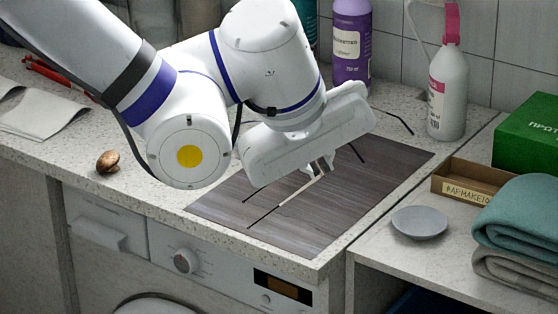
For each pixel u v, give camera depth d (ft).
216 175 4.023
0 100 6.883
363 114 4.871
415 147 6.232
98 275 6.650
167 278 6.231
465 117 6.309
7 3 3.689
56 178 6.180
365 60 6.673
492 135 6.356
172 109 3.957
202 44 4.395
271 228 5.503
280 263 5.321
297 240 5.402
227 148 3.978
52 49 3.804
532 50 6.327
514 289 5.009
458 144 6.265
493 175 5.806
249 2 4.435
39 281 6.924
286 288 5.617
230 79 4.367
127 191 5.861
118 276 6.523
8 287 7.202
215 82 4.281
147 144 3.955
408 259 5.245
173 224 5.702
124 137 6.414
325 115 4.792
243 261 5.739
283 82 4.428
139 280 6.408
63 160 6.179
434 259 5.240
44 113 6.639
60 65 3.870
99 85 3.887
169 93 3.965
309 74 4.501
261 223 5.546
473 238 5.025
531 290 4.952
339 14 6.529
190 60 4.340
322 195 5.780
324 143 4.901
